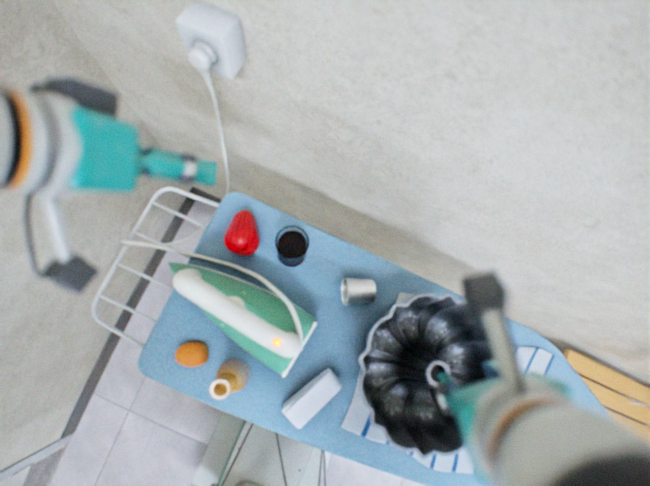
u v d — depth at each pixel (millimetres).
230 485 1016
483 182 484
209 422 1238
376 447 499
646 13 187
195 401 1243
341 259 546
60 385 957
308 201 912
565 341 1160
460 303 464
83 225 792
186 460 1196
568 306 810
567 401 137
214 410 1250
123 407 1192
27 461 893
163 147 980
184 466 1190
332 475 1278
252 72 462
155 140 935
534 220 516
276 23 355
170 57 500
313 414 447
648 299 571
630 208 379
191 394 469
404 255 1014
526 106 321
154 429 1197
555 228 509
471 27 267
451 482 508
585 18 213
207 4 359
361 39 332
